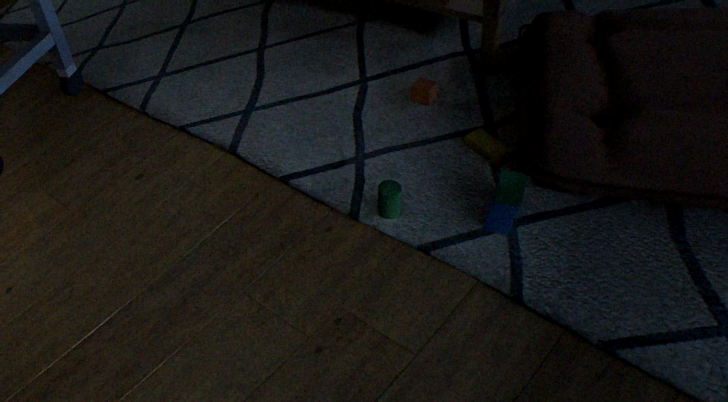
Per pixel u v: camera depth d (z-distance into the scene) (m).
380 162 1.096
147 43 1.707
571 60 0.951
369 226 1.008
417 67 1.262
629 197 0.832
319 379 0.840
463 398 0.745
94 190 1.315
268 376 0.871
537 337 0.766
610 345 0.712
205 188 1.211
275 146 1.222
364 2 1.524
